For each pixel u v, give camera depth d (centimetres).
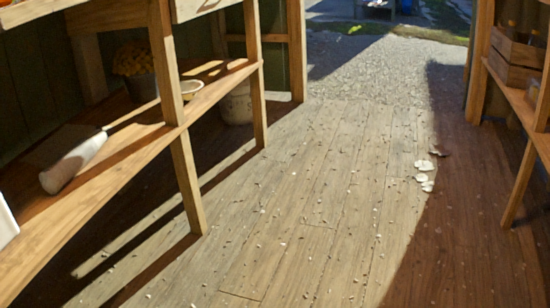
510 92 121.9
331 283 103.9
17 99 96.9
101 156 91.5
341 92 235.4
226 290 103.8
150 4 86.4
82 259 114.5
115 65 114.1
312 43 354.7
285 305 97.9
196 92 119.4
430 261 106.7
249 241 122.4
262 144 176.7
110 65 139.1
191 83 124.1
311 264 111.4
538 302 81.5
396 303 94.2
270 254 116.5
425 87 239.5
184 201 119.5
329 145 176.1
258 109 167.6
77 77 122.3
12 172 86.4
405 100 220.2
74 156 81.6
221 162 168.3
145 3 86.7
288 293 101.8
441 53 318.5
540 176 138.0
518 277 92.6
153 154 92.6
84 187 78.9
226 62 143.8
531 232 108.9
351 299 97.7
